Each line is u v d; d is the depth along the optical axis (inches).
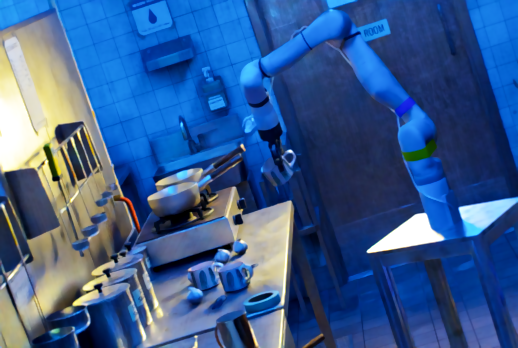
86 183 189.35
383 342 251.45
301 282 295.59
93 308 168.51
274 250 195.15
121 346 169.18
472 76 291.11
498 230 176.31
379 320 264.64
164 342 168.13
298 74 292.28
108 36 289.90
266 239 203.32
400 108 180.72
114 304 168.70
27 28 202.18
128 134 293.09
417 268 290.33
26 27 201.76
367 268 298.44
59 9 289.35
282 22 290.65
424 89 291.89
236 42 289.20
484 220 177.14
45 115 196.32
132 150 293.61
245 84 185.05
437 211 179.65
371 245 297.60
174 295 188.64
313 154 294.91
